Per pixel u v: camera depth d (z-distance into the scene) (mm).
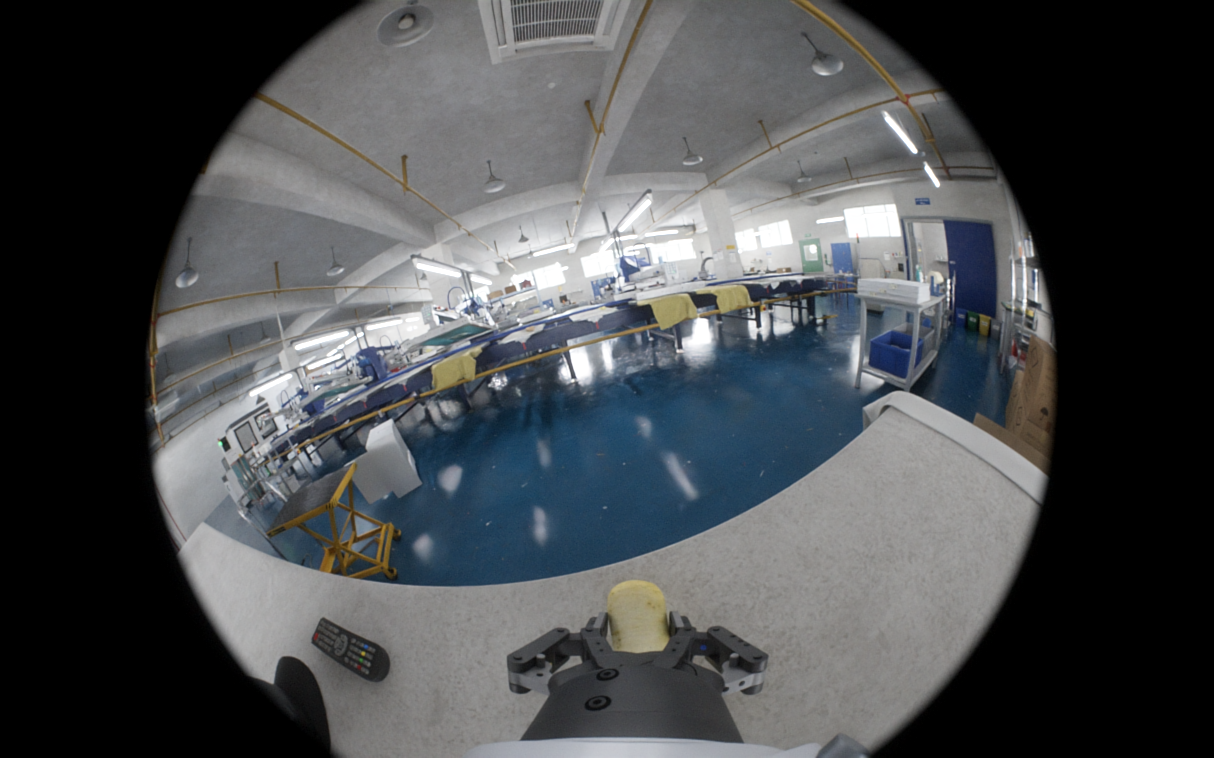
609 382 3083
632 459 1640
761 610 139
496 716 77
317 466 2739
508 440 2291
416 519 1404
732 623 139
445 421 3230
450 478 1857
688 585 190
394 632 142
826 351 2309
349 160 1255
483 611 191
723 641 88
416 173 2437
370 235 3400
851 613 87
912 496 134
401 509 1522
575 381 3400
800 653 84
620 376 3187
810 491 232
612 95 1554
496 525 1302
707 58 1091
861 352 1375
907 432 211
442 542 1193
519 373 4711
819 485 232
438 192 3346
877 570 103
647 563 227
